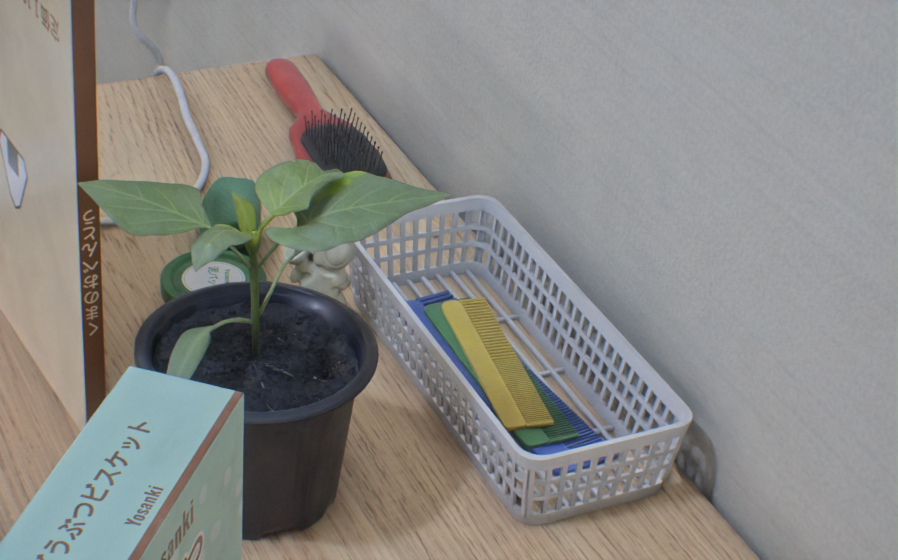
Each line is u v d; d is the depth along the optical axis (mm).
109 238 1123
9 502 909
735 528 946
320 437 873
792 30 821
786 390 879
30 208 946
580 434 981
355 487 941
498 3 1084
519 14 1062
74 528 616
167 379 691
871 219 794
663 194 951
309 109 1250
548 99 1049
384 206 859
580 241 1045
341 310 918
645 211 972
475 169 1155
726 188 896
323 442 877
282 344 910
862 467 833
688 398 966
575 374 1029
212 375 886
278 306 930
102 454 650
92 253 895
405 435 981
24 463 936
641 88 952
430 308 1065
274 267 1109
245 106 1280
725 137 888
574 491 922
